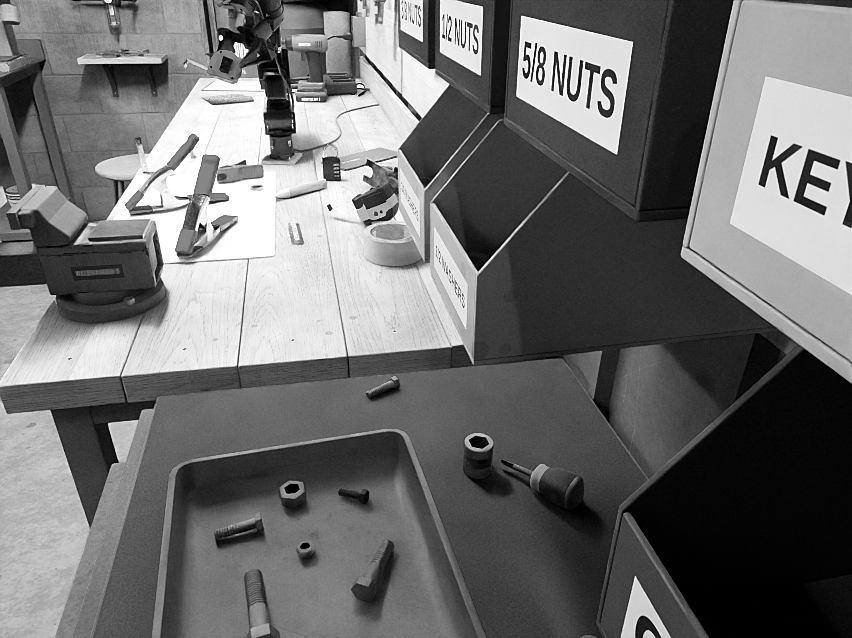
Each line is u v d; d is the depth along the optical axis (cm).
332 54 282.4
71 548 170.5
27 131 349.9
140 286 97.1
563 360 89.7
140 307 97.5
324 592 55.2
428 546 58.7
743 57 14.6
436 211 48.9
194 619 52.7
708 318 44.0
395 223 121.3
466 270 41.2
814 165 12.9
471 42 36.0
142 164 159.9
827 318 13.0
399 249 113.6
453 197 50.7
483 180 50.5
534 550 59.9
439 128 64.4
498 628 52.8
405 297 104.6
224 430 74.2
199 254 117.3
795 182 13.4
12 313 280.6
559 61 24.5
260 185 151.1
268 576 56.5
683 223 39.9
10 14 286.8
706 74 18.2
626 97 20.0
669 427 67.7
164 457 70.0
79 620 54.7
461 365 93.8
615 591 23.6
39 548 170.3
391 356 90.2
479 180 50.4
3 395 81.7
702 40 17.7
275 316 98.2
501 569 58.0
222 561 57.8
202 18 336.4
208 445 71.9
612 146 21.1
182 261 114.5
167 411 77.1
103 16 331.3
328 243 125.4
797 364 20.6
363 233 116.7
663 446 69.2
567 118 24.3
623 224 39.1
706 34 17.6
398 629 52.3
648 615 21.1
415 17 50.8
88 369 84.6
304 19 302.1
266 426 75.0
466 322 42.6
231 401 79.1
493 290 39.5
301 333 93.9
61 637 57.8
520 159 50.2
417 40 51.2
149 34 339.2
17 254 93.3
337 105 241.1
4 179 359.2
